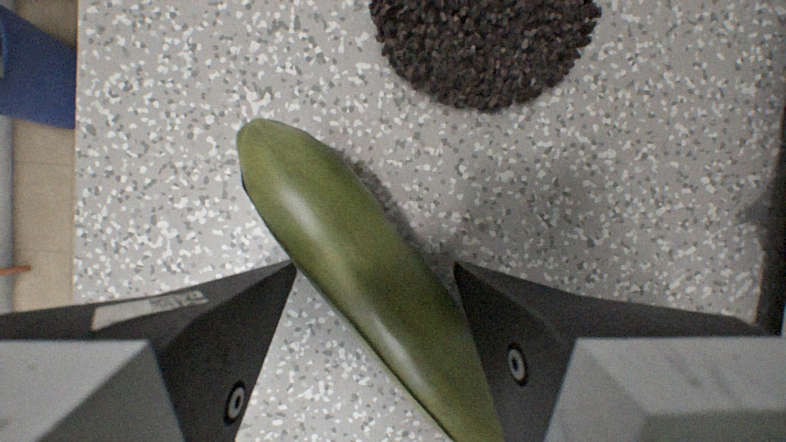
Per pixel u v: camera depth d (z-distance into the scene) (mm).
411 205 111
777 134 114
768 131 113
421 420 115
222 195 109
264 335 72
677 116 112
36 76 786
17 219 976
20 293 988
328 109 108
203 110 107
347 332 113
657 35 110
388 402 114
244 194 109
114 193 108
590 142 112
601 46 110
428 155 110
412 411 115
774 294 117
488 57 99
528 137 111
